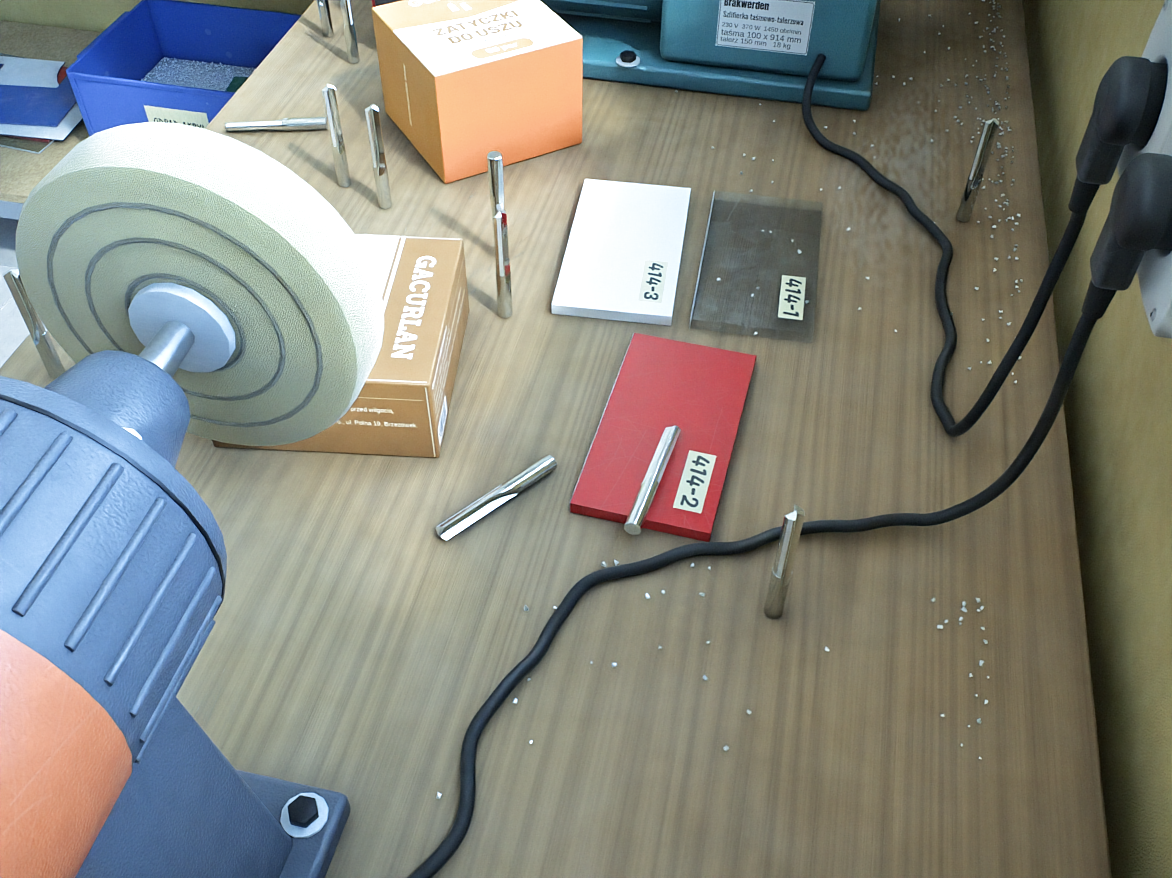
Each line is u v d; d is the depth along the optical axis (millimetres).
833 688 555
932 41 1015
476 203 838
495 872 491
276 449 662
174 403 417
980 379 709
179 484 362
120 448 347
